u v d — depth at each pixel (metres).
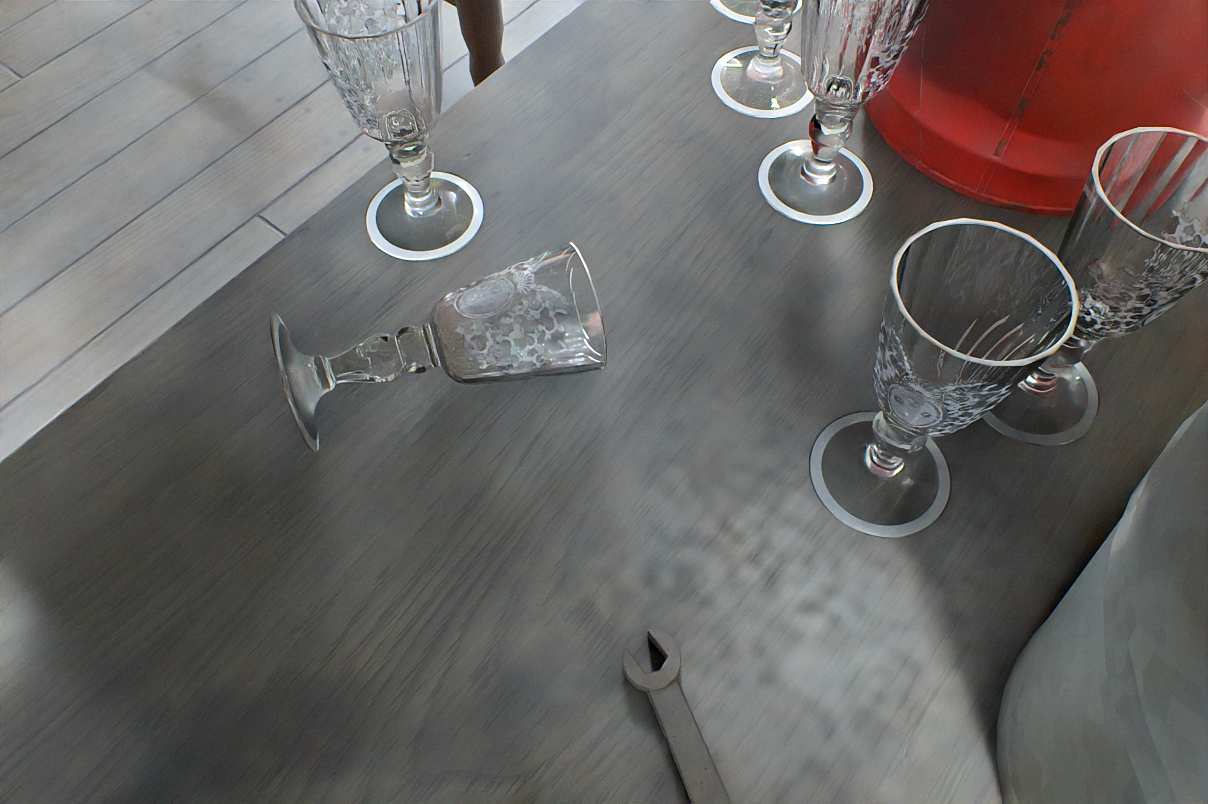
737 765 0.412
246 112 0.917
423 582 0.456
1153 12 0.456
